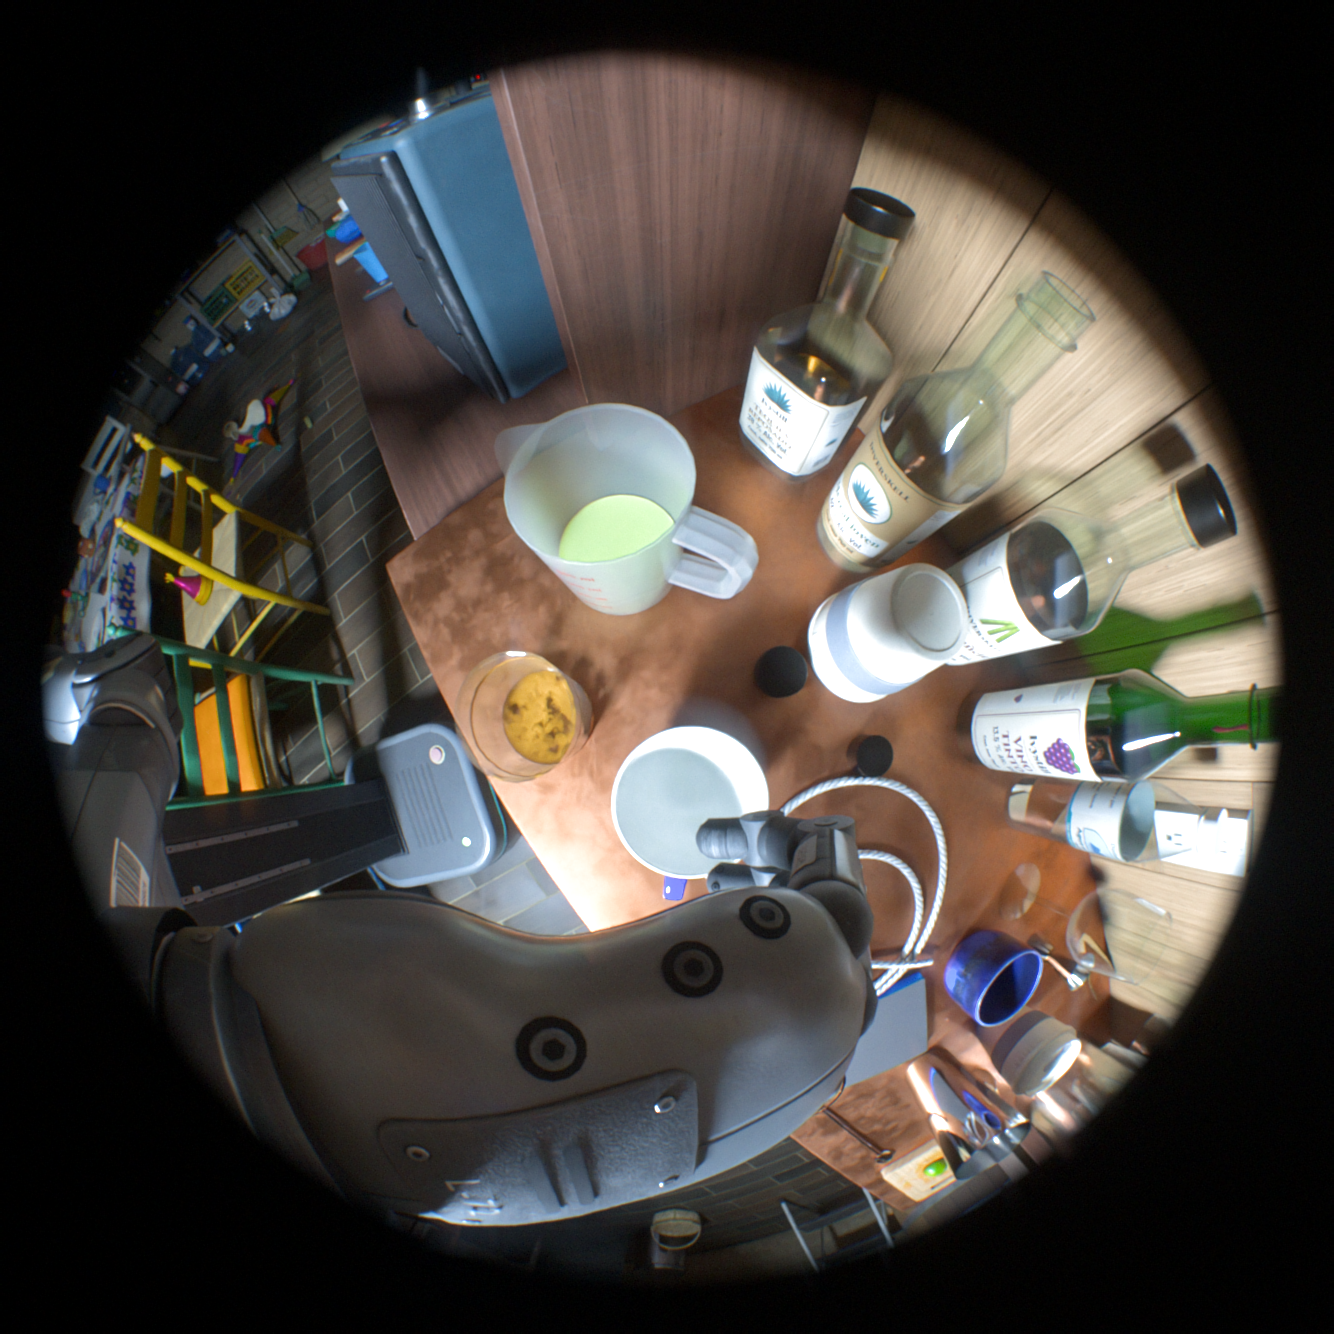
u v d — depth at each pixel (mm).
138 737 100
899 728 338
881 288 224
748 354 338
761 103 85
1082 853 312
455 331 308
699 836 138
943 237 144
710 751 310
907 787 326
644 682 346
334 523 1370
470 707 347
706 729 263
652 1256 680
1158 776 195
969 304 172
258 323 1696
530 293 308
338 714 1276
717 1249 844
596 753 340
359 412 1443
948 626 226
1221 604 104
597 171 116
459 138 114
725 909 58
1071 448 176
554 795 337
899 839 326
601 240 164
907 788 324
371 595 1325
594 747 341
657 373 309
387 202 141
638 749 262
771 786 335
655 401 344
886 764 313
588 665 349
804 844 98
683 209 160
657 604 354
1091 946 279
